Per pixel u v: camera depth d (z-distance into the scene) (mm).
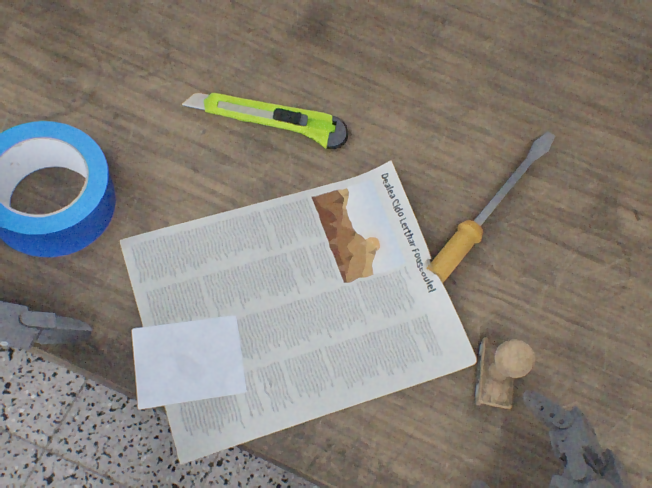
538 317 742
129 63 812
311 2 866
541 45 872
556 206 792
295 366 698
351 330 716
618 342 739
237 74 819
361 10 869
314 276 734
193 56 823
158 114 791
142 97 797
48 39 813
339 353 706
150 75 808
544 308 746
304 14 859
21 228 673
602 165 817
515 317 739
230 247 738
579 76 860
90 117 782
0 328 619
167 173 765
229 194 762
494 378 691
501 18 882
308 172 781
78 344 689
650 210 800
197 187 762
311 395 689
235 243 740
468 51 860
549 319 742
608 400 716
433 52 855
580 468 551
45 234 675
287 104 811
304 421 679
